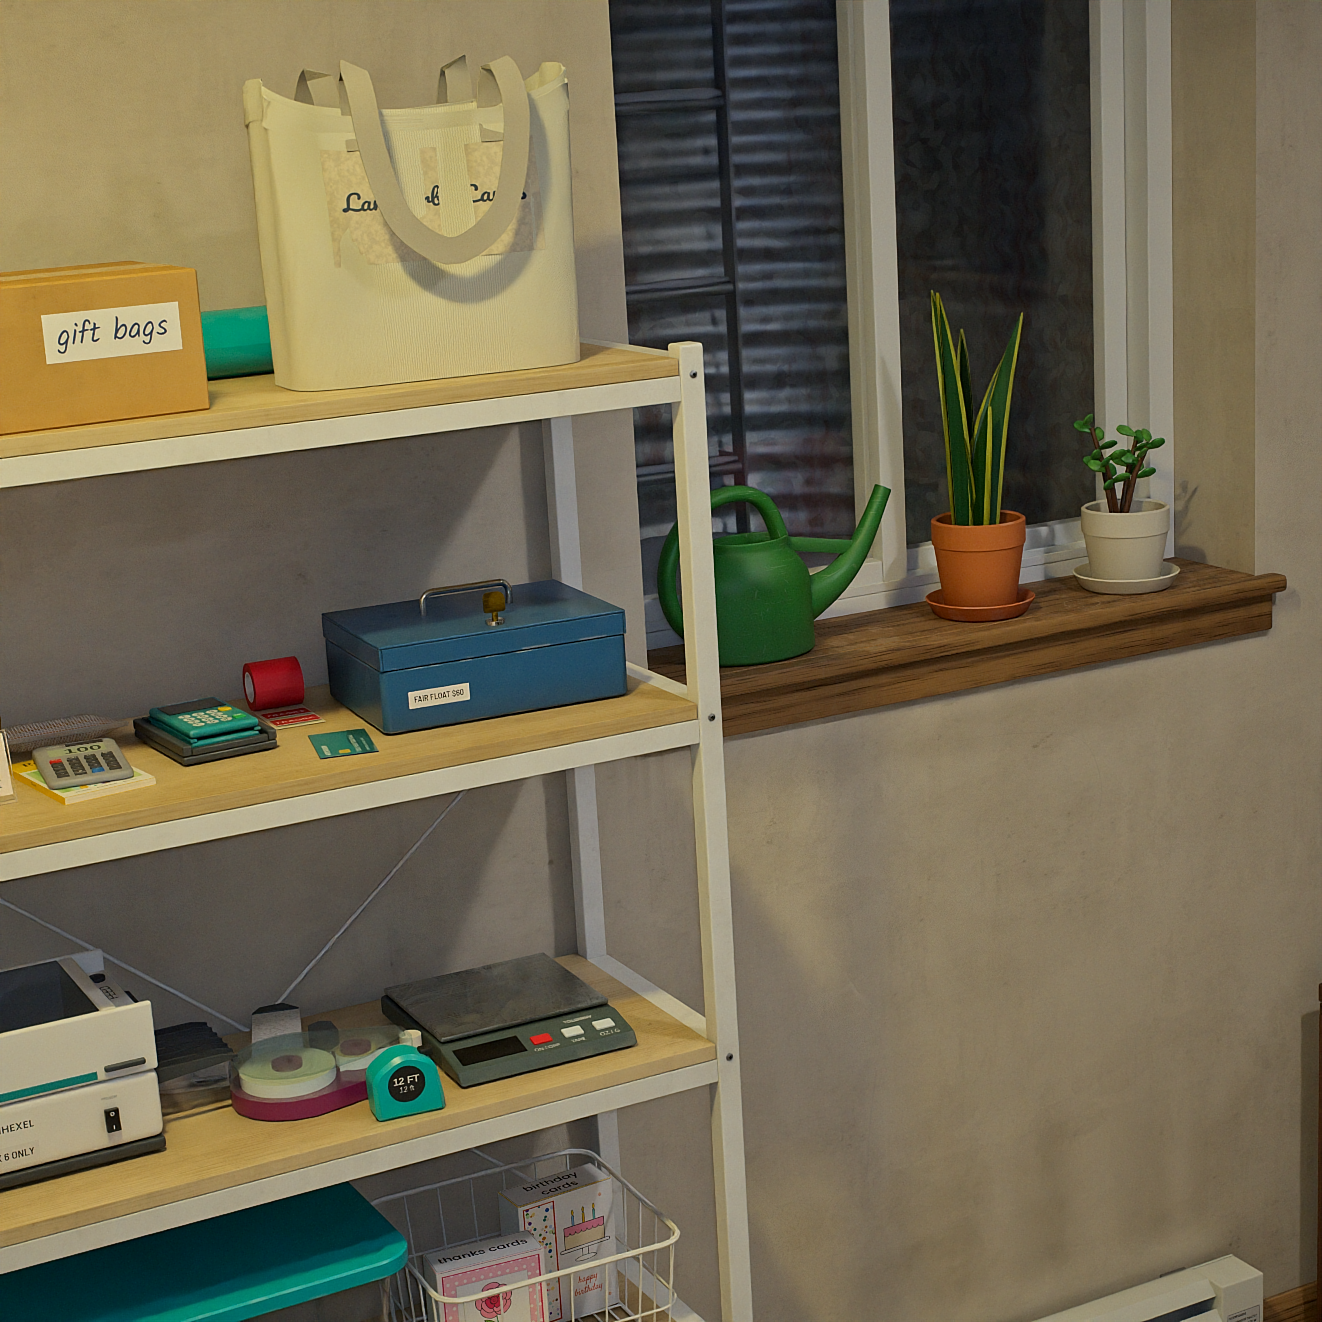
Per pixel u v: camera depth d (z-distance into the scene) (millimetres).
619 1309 2647
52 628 2372
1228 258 3024
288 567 2473
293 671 2396
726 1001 2417
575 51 2515
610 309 2588
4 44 2250
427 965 2631
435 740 2261
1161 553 3013
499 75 2160
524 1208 2564
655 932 2757
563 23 2503
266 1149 2243
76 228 2312
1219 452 3097
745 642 2748
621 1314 2636
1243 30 2935
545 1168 2748
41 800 2141
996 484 2924
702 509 2301
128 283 2033
